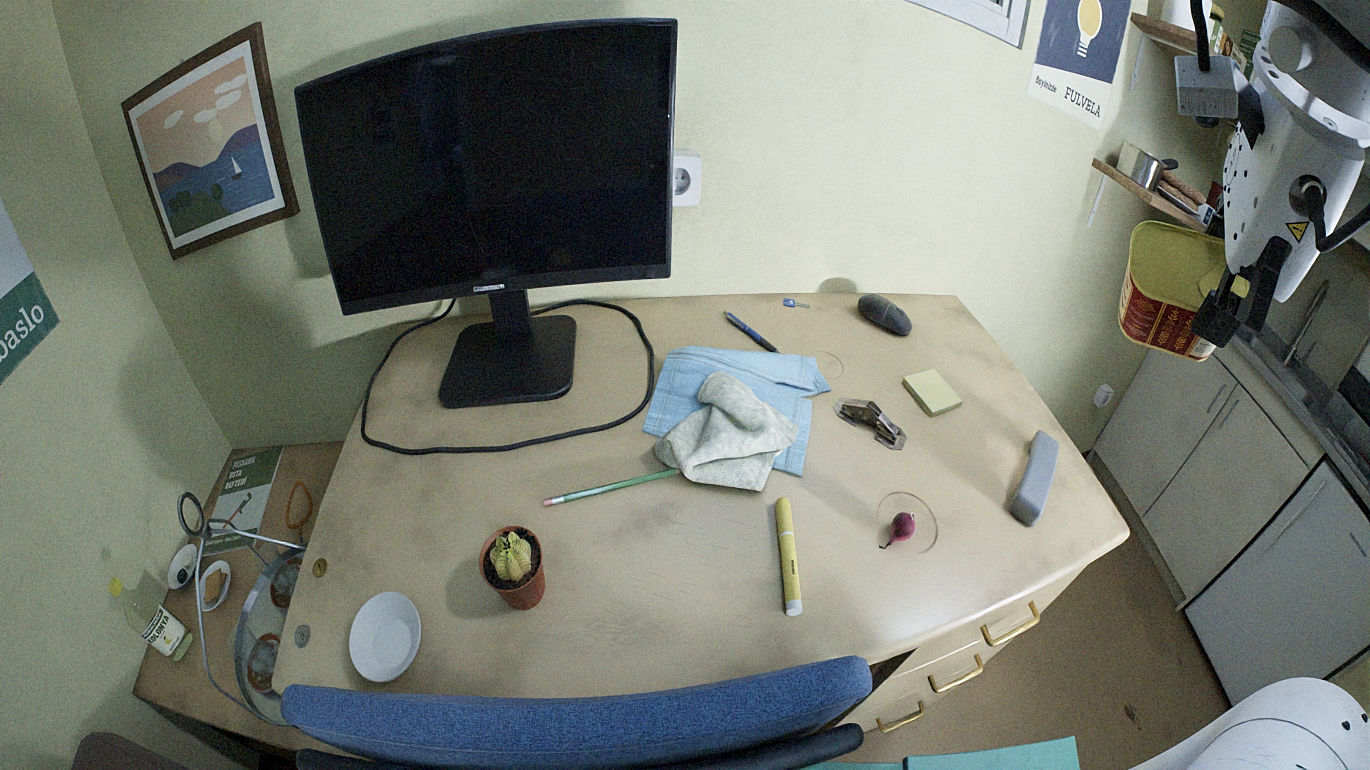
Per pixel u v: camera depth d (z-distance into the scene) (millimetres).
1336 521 471
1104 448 1533
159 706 317
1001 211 809
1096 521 507
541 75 419
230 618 478
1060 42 580
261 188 461
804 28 561
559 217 516
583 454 543
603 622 403
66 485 235
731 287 817
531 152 465
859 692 243
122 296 375
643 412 601
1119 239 910
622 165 499
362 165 408
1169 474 1181
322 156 382
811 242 790
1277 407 716
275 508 661
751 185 707
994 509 522
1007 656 1077
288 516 654
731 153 668
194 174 386
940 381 682
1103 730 859
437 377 615
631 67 437
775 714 231
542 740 207
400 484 478
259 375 661
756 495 523
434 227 480
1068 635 1100
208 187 412
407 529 438
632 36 418
